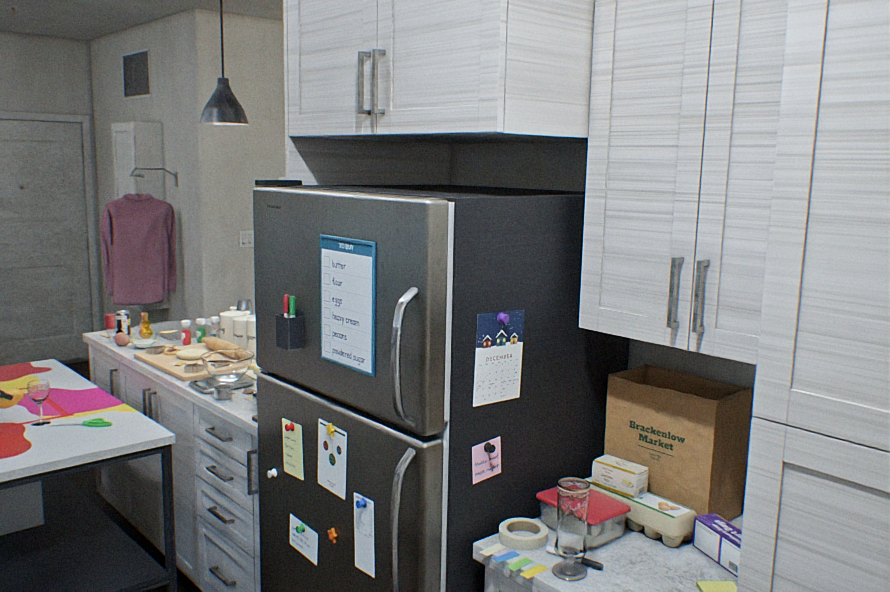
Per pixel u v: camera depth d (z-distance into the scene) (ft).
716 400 6.584
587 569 5.604
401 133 6.233
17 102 20.675
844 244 3.808
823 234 3.878
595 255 6.112
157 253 17.964
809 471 4.043
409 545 5.856
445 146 8.797
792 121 3.920
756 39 5.018
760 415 4.193
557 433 6.579
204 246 17.480
